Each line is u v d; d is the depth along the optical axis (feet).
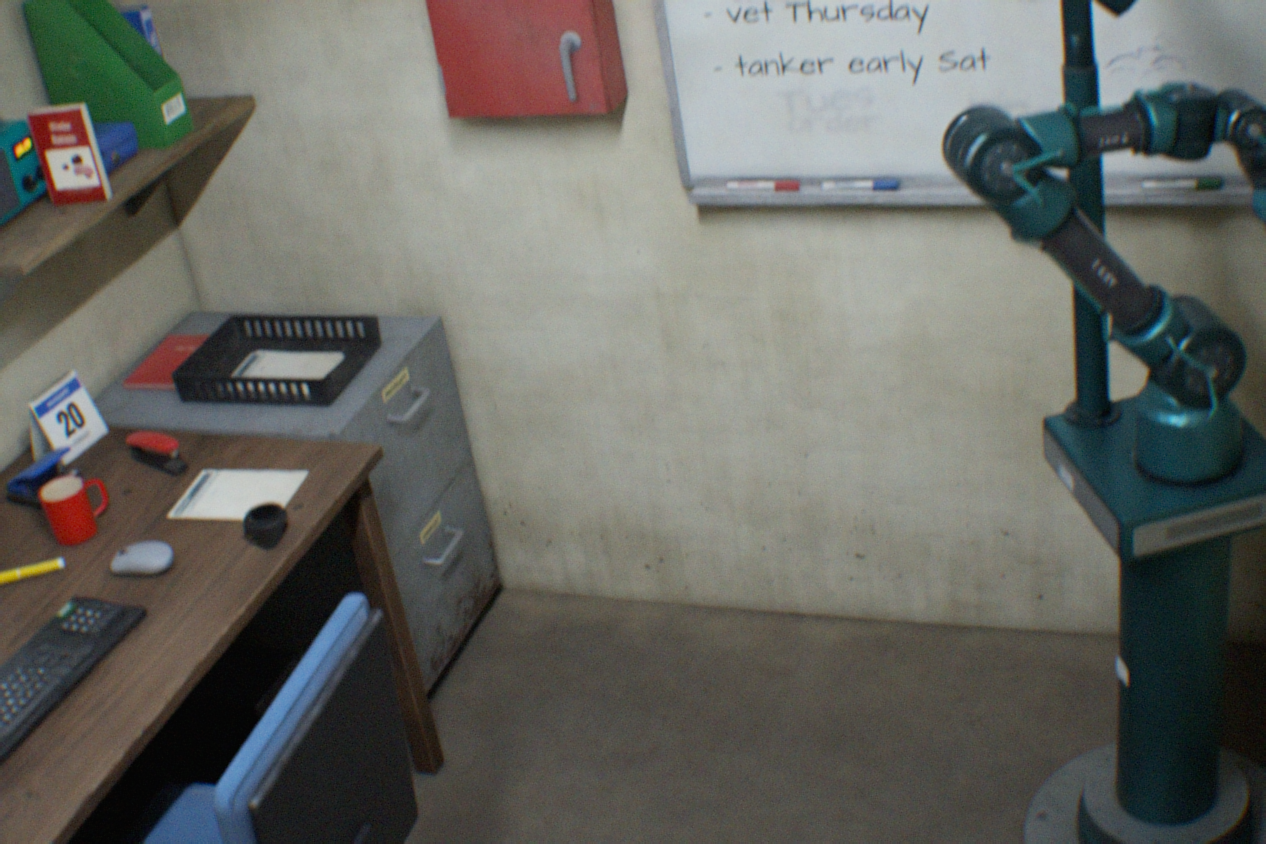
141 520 9.473
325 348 11.214
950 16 9.225
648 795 10.232
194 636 8.352
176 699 7.968
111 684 8.085
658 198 10.496
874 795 9.875
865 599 11.356
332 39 10.814
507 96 10.122
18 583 9.064
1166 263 9.468
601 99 9.901
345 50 10.818
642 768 10.467
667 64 9.975
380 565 10.029
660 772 10.404
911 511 10.892
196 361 11.056
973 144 6.910
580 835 10.012
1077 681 10.439
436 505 11.343
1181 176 9.131
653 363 11.084
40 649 8.326
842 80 9.639
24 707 7.919
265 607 11.088
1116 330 7.577
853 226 10.098
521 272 11.127
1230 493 7.567
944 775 9.914
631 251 10.746
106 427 10.529
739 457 11.185
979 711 10.371
